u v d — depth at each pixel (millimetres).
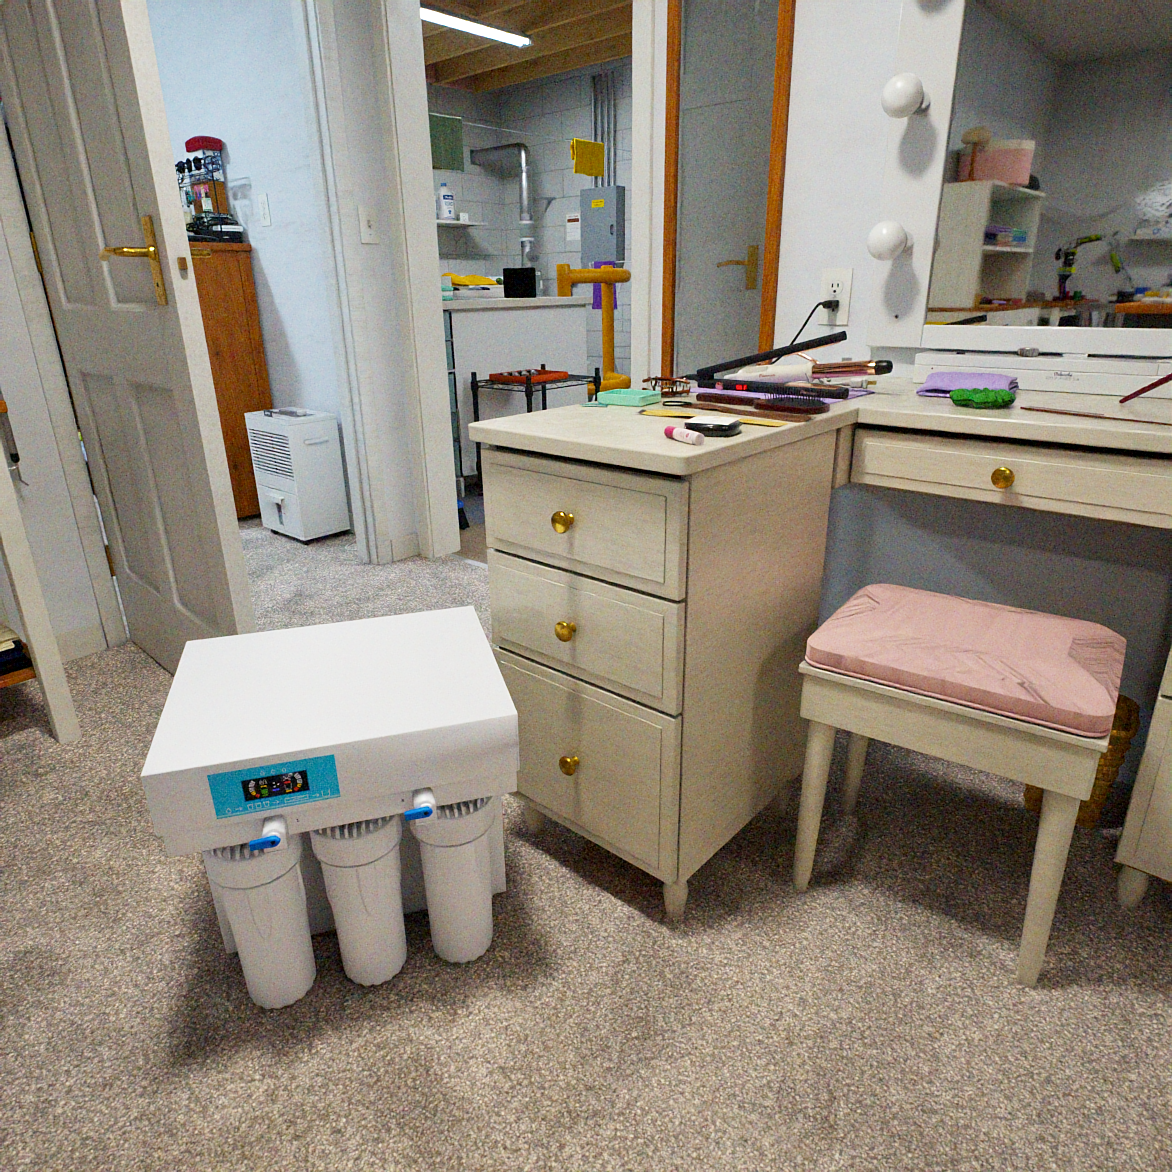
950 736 1072
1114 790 1558
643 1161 913
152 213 1385
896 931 1229
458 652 1149
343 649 1159
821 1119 955
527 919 1265
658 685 1084
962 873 1347
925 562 1738
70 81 1524
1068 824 1029
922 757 1677
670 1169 904
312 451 3044
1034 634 1122
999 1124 946
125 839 1467
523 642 1254
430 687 1059
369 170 2540
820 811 1254
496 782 1047
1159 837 1167
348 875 1055
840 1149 922
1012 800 1534
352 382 2690
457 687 1058
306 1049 1054
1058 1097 976
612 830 1235
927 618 1182
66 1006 1124
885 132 1558
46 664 1720
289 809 956
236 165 3138
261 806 942
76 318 1859
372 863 1046
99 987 1154
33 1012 1116
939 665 1061
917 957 1181
